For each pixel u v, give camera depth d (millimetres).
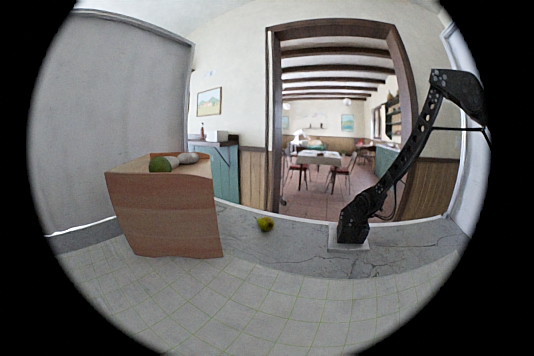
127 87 414
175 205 269
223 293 193
